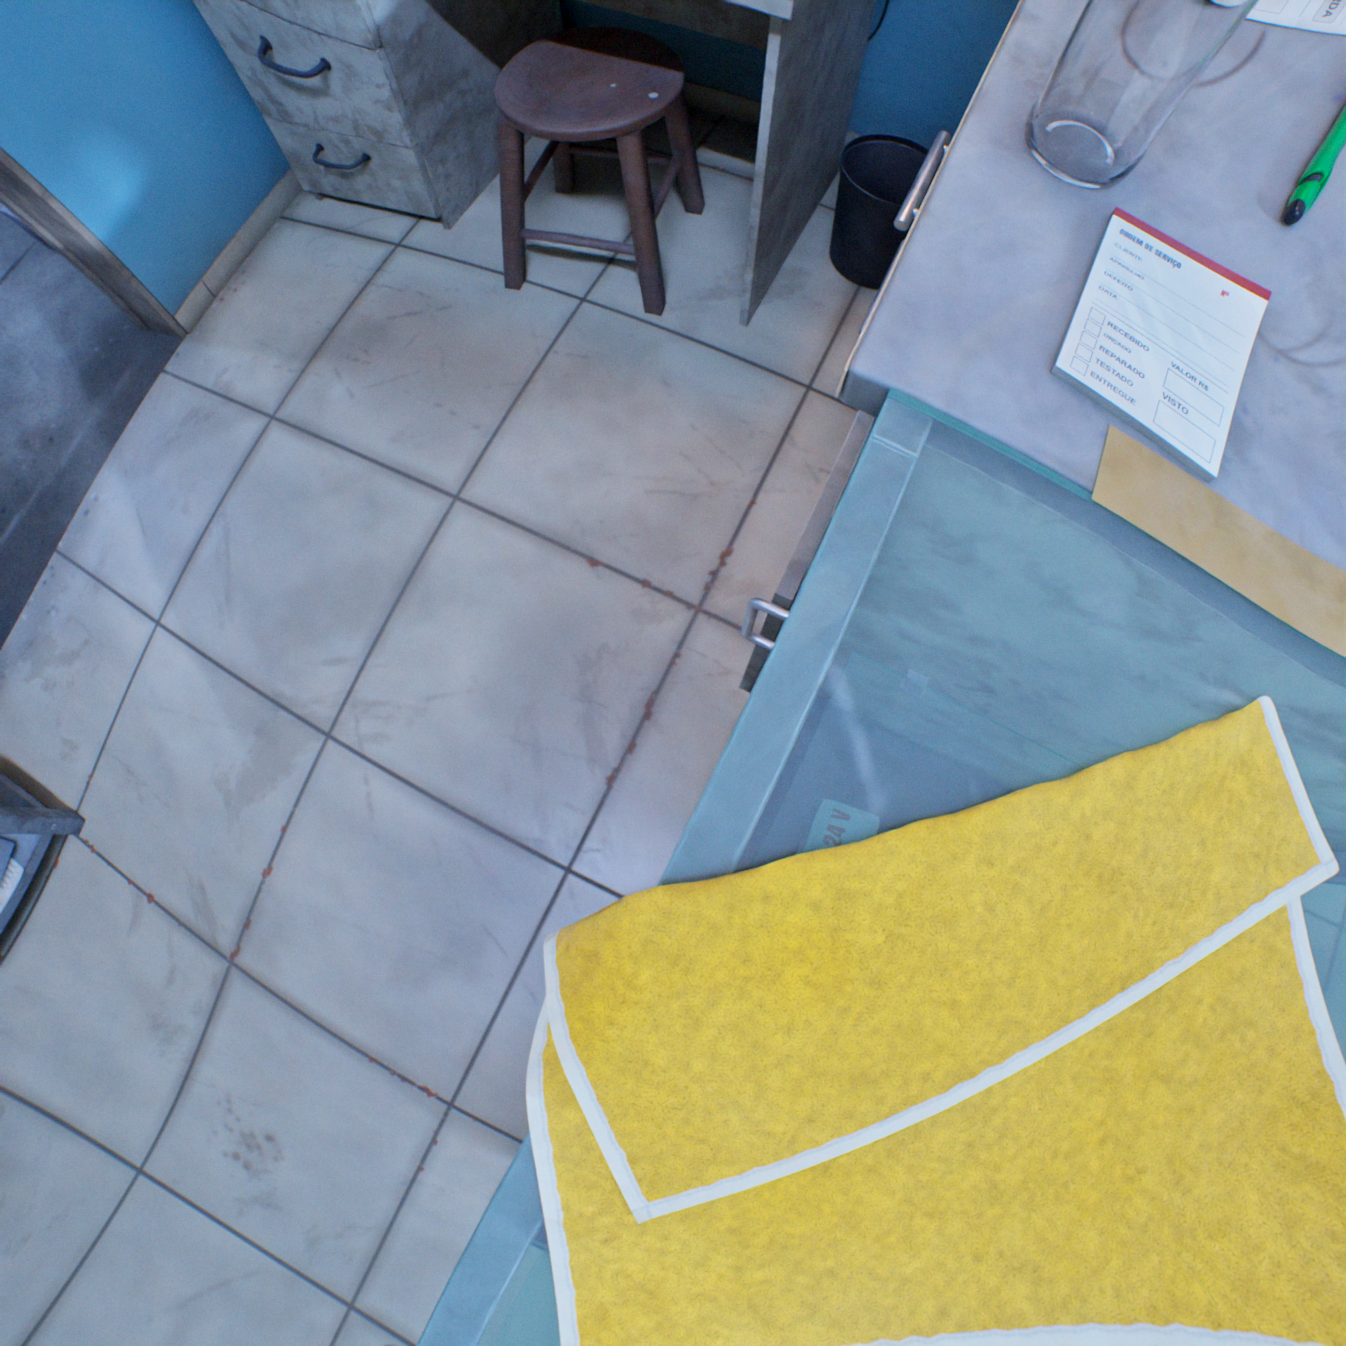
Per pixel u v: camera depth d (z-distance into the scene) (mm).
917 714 869
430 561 1355
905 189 1337
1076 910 315
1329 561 351
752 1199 293
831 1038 307
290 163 1402
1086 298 374
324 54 1065
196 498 1394
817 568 360
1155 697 521
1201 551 351
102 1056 1173
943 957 313
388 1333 1077
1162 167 407
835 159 1437
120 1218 1118
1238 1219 285
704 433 1396
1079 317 371
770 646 649
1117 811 322
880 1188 293
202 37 1185
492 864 1252
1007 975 310
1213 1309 279
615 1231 290
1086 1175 290
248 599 1348
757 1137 298
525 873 1249
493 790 1276
